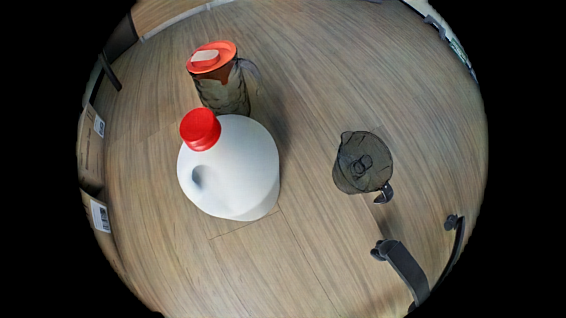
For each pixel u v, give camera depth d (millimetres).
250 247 364
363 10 909
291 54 616
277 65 588
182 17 826
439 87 614
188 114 168
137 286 258
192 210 393
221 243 365
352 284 321
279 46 637
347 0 984
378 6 1038
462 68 867
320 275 337
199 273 327
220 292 310
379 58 642
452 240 325
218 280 325
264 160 235
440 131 501
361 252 356
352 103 526
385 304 277
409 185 421
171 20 792
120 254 299
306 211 400
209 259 346
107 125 499
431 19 1014
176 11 718
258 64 590
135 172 424
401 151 464
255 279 332
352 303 296
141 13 526
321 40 666
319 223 389
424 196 405
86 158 292
